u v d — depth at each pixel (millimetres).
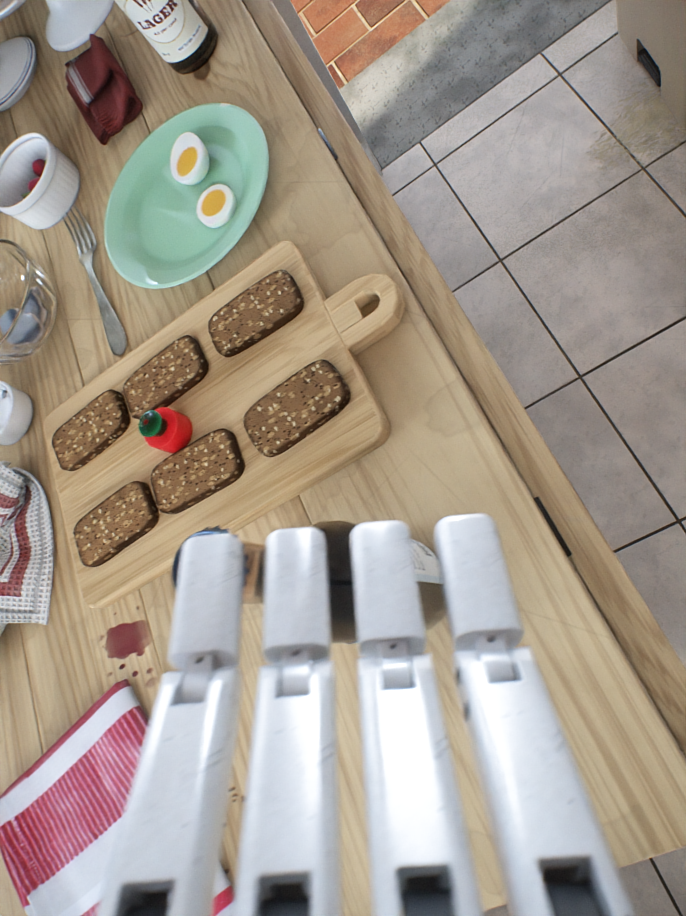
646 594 983
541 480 407
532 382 1140
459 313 460
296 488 440
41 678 525
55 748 481
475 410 410
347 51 1528
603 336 1102
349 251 484
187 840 92
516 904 83
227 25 611
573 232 1170
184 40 581
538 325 1159
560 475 403
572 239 1167
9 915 484
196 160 547
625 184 1147
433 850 87
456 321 460
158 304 565
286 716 109
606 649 345
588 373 1101
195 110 574
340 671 410
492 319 1202
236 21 606
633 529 1012
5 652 550
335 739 110
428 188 1334
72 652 516
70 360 601
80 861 452
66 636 523
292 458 444
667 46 1023
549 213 1199
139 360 535
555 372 1125
